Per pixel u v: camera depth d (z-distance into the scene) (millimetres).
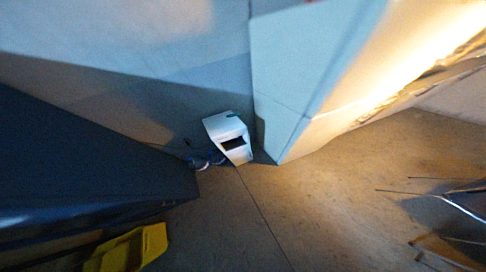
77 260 1106
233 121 898
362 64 344
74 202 446
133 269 994
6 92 450
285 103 673
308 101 520
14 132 412
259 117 1164
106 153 666
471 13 323
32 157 417
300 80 496
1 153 366
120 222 990
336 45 326
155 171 942
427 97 1593
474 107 1437
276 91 684
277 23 443
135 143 920
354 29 287
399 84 587
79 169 516
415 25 287
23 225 429
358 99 564
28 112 474
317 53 380
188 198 1170
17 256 881
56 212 434
